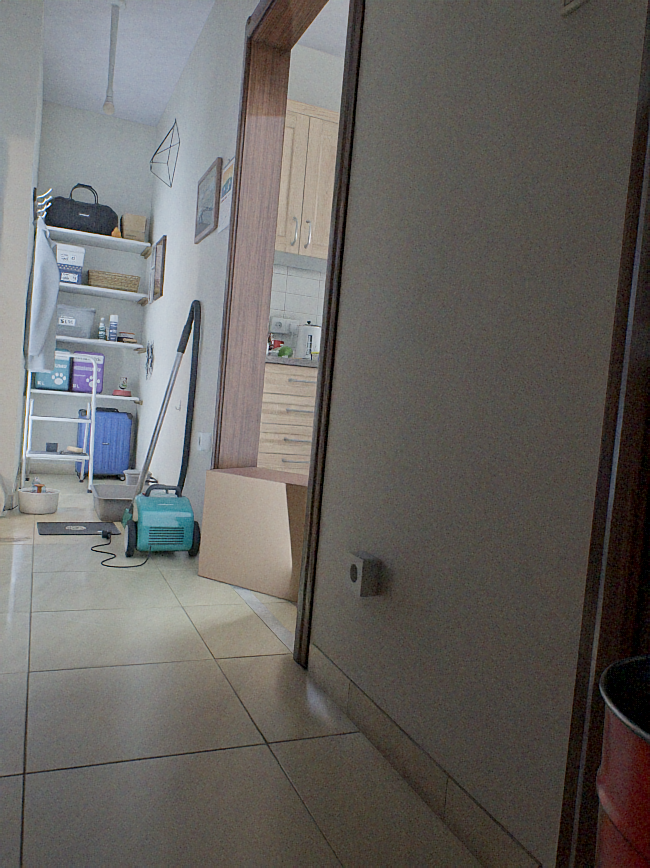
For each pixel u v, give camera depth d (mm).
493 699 1076
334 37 3637
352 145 1715
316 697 1617
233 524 2501
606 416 887
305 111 3433
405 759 1291
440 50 1348
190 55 3948
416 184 1404
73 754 1278
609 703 556
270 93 2734
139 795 1168
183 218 3839
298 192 3458
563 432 969
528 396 1043
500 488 1092
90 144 4931
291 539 2364
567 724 928
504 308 1111
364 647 1493
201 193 3324
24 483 4468
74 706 1467
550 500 985
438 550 1246
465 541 1171
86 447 4817
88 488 4315
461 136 1259
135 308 5145
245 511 2472
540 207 1044
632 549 830
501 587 1075
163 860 1012
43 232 3942
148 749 1319
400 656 1348
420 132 1402
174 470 3633
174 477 3621
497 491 1099
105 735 1357
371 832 1122
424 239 1361
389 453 1441
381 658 1419
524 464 1042
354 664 1532
